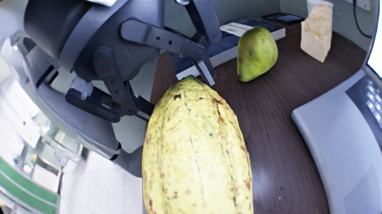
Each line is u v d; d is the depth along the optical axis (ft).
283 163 0.299
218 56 0.754
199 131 0.213
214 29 0.269
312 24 0.416
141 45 0.233
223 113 0.272
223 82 0.670
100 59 0.186
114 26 0.177
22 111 2.887
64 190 3.771
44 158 4.086
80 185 3.676
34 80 0.319
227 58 0.777
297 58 0.548
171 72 1.010
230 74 0.692
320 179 0.192
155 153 0.215
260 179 0.304
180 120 0.232
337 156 0.167
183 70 0.765
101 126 0.766
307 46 0.504
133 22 0.171
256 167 0.336
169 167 0.176
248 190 0.170
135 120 2.406
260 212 0.233
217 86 0.668
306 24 0.438
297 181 0.237
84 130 0.655
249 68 0.514
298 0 0.797
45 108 1.621
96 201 2.859
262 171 0.318
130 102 0.322
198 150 0.188
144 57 0.256
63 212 2.503
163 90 0.868
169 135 0.215
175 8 1.205
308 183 0.211
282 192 0.242
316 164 0.219
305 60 0.510
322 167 0.188
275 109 0.436
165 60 1.277
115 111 0.335
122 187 3.059
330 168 0.165
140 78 1.791
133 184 3.035
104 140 0.782
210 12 0.232
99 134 0.743
